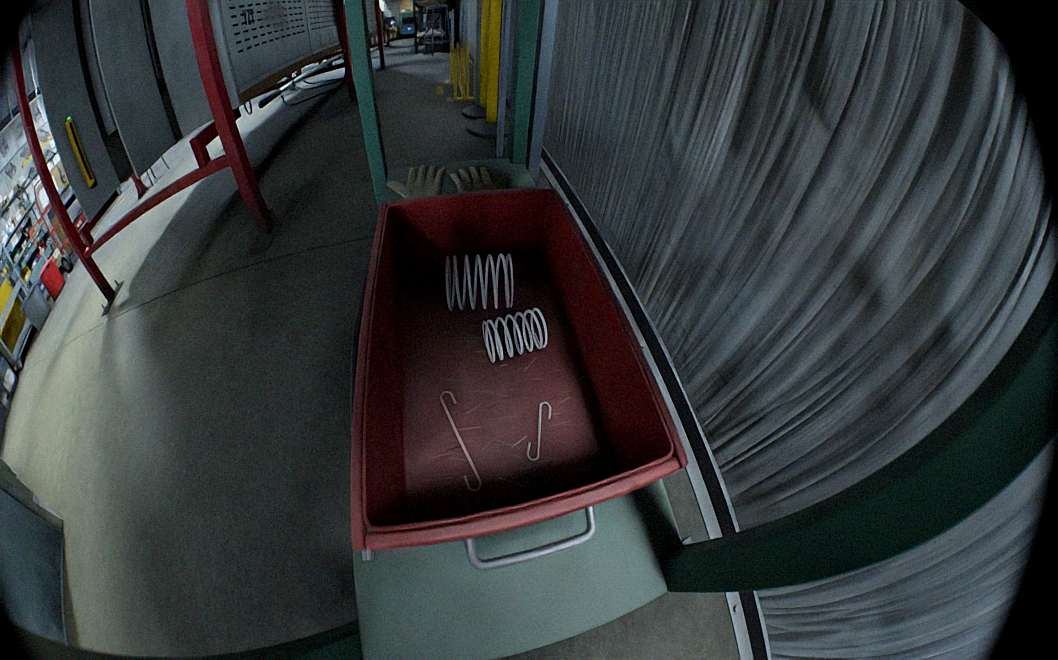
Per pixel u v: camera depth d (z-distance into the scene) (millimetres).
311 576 389
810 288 283
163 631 188
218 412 527
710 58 352
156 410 480
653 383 273
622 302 809
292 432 538
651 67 508
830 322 254
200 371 578
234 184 1226
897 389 147
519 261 561
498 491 336
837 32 115
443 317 478
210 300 725
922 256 100
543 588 279
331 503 473
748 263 396
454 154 1299
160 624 193
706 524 480
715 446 510
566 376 431
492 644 241
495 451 364
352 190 1093
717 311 485
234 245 891
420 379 413
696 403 565
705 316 521
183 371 567
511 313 491
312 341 672
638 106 594
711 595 398
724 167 407
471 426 380
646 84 543
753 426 410
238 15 491
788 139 265
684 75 427
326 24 1289
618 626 386
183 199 1216
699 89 404
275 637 304
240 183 730
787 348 334
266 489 460
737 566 174
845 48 117
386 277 378
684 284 575
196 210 1096
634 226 729
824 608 191
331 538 436
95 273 528
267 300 738
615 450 348
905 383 135
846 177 190
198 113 591
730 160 389
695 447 562
